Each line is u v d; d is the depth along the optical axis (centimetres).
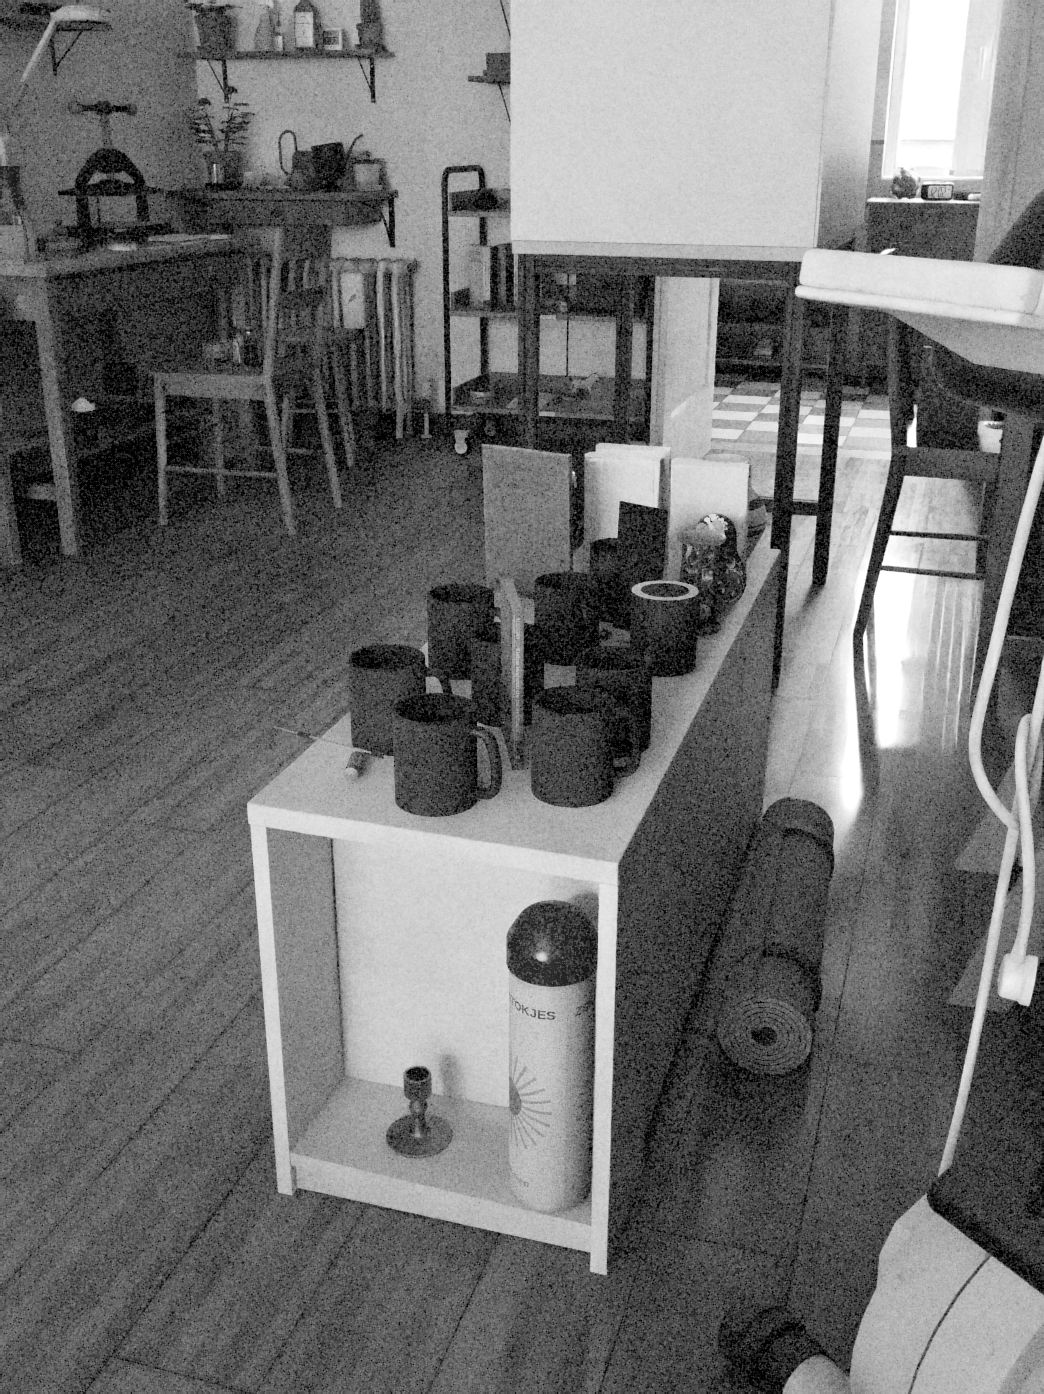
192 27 538.5
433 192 534.0
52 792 256.5
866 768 266.6
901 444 317.7
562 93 274.1
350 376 550.7
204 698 299.2
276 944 147.9
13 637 335.1
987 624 285.3
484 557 398.8
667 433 450.4
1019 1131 112.2
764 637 221.3
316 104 535.4
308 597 364.3
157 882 225.7
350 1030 167.5
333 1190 158.6
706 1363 137.6
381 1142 158.8
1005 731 283.2
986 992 113.3
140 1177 162.0
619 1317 143.0
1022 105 465.6
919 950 207.3
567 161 278.2
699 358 491.5
